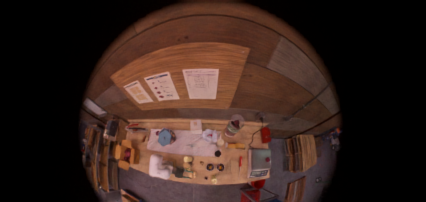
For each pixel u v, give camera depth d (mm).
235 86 510
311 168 1482
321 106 392
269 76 389
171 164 864
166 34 175
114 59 146
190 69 392
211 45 257
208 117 998
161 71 376
